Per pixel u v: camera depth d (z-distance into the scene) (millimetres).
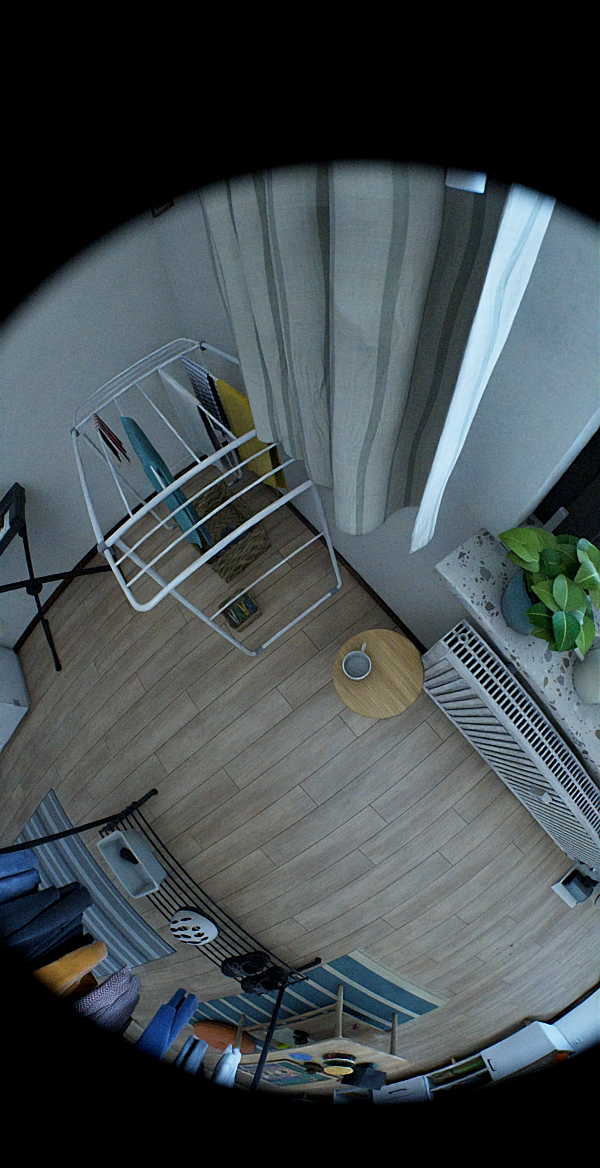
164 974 854
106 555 495
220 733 1280
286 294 151
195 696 1314
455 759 1278
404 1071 597
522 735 699
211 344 793
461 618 889
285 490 1420
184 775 1225
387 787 1246
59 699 1267
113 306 477
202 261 377
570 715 472
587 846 728
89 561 1465
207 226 102
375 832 1196
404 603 1190
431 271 105
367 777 1255
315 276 134
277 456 752
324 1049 473
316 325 185
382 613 1422
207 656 1359
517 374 274
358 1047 485
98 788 1168
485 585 523
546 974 902
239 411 660
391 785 1249
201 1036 584
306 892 1110
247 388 353
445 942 1033
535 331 206
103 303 431
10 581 1017
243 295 191
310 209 68
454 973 963
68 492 1043
